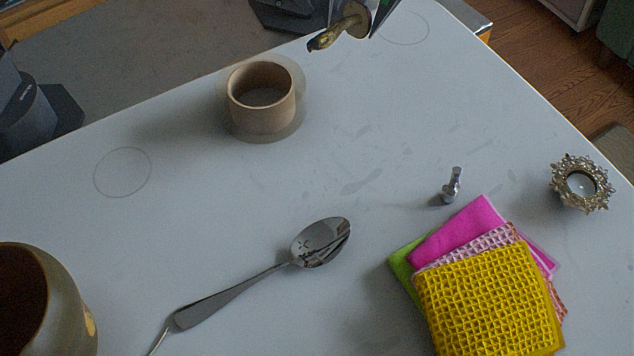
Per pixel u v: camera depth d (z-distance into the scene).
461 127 0.639
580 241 0.539
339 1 0.897
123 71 0.816
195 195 0.573
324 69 0.699
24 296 0.437
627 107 1.663
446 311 0.463
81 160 0.599
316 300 0.500
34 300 0.447
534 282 0.478
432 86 0.682
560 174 0.570
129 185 0.579
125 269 0.514
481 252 0.506
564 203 0.545
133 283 0.504
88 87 0.793
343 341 0.474
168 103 0.658
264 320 0.486
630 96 1.696
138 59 0.833
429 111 0.655
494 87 0.683
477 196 0.576
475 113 0.654
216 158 0.605
